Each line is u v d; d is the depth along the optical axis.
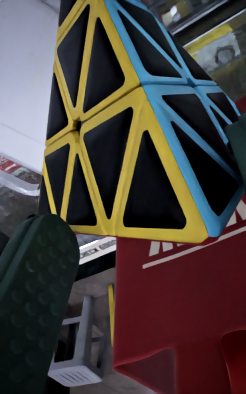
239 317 0.159
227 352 0.245
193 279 0.190
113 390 3.567
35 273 0.074
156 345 0.175
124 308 0.204
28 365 0.063
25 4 0.178
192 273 0.193
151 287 0.204
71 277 0.085
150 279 0.208
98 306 2.362
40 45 0.189
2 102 0.205
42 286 0.075
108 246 0.410
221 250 0.192
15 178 0.258
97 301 2.316
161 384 0.222
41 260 0.077
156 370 0.224
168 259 0.212
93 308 2.239
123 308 0.204
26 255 0.074
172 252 0.214
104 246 0.410
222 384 0.144
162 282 0.201
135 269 0.220
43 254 0.078
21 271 0.071
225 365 0.148
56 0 0.211
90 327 2.142
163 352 0.241
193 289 0.185
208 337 0.161
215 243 0.198
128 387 3.502
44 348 0.067
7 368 0.059
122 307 0.205
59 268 0.083
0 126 0.213
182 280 0.194
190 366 0.156
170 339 0.172
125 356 0.182
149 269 0.214
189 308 0.178
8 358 0.060
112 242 0.405
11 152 0.222
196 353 0.159
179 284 0.193
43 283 0.075
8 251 0.078
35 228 0.081
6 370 0.058
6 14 0.181
